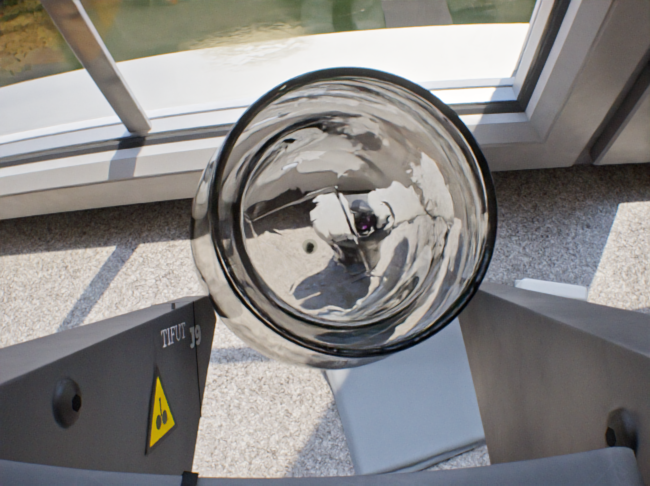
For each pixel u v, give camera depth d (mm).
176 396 95
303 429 434
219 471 424
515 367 81
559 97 386
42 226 543
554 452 63
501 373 89
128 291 502
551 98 393
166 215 534
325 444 428
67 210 510
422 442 416
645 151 461
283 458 425
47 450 50
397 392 438
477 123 436
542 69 381
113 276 510
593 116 404
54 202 491
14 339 489
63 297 504
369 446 419
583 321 61
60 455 53
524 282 400
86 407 60
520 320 78
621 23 300
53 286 511
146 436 79
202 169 459
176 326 98
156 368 86
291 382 453
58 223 542
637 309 450
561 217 497
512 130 438
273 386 452
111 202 501
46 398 52
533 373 72
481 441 415
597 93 374
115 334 72
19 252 532
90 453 60
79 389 57
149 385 82
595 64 341
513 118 435
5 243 538
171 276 505
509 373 84
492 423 95
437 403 430
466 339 117
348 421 429
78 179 461
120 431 69
